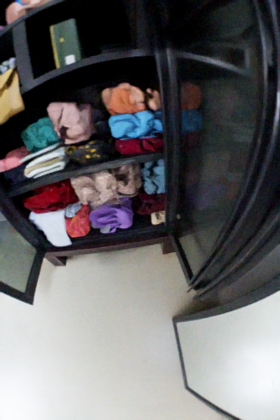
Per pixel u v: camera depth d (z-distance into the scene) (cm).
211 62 18.1
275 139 6.0
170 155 35.0
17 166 38.0
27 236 48.1
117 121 33.8
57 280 64.5
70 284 62.8
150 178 52.9
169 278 60.9
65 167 42.0
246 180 12.1
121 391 21.0
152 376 26.8
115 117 33.5
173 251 69.8
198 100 32.6
